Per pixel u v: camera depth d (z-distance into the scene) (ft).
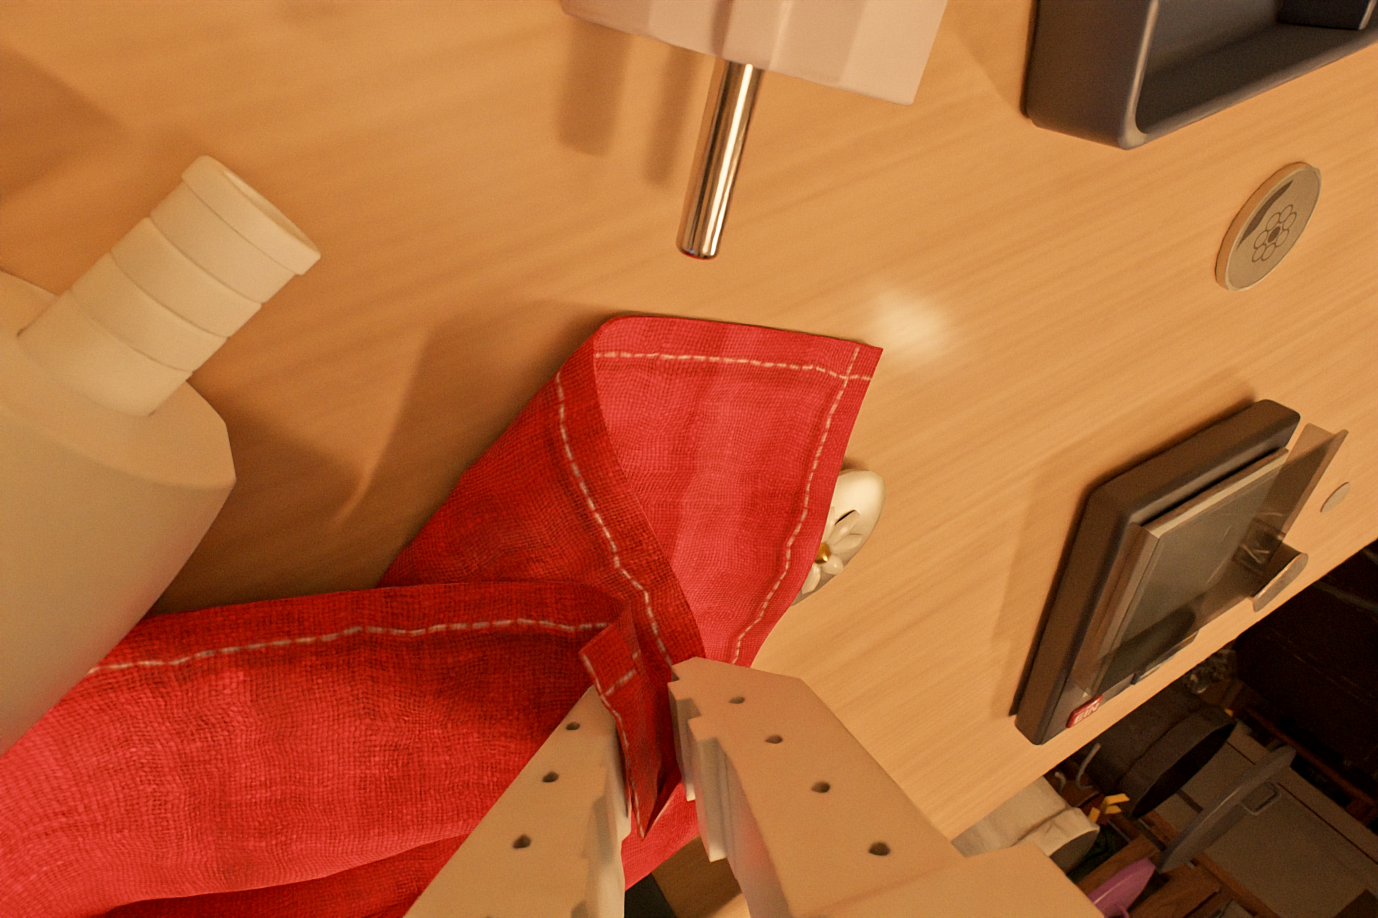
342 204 0.275
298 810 0.341
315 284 0.285
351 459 0.331
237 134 0.249
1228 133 0.512
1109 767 5.300
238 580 0.337
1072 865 5.311
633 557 0.360
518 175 0.299
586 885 0.223
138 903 0.376
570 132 0.300
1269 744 15.598
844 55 0.206
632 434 0.396
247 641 0.314
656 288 0.359
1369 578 10.035
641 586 0.370
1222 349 0.687
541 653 0.350
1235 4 0.431
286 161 0.259
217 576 0.331
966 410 0.540
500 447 0.342
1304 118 0.546
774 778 0.258
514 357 0.343
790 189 0.365
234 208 0.203
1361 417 0.994
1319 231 0.652
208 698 0.317
